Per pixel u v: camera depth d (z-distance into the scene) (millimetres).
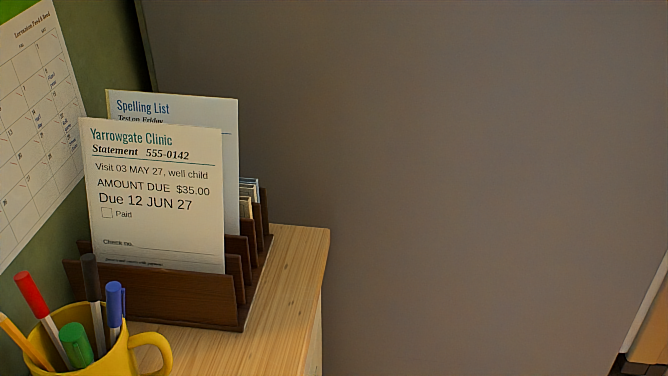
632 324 906
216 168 571
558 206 784
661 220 776
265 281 692
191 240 602
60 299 637
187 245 604
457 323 946
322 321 987
